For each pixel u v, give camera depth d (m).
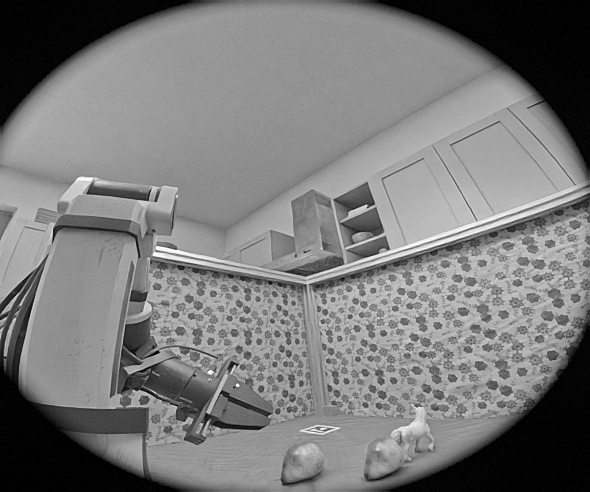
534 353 0.554
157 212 0.228
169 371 0.333
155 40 1.274
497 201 1.050
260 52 1.417
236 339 0.841
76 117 1.710
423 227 1.265
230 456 0.500
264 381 0.834
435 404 0.674
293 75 1.576
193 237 3.120
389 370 0.806
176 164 2.295
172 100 1.687
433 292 0.791
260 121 1.919
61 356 0.135
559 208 0.594
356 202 1.846
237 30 1.276
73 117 1.705
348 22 1.246
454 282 0.756
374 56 1.456
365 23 1.248
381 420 0.732
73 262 0.162
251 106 1.788
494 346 0.627
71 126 1.778
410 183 1.389
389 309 0.876
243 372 0.803
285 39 1.346
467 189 1.151
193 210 3.021
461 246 0.772
